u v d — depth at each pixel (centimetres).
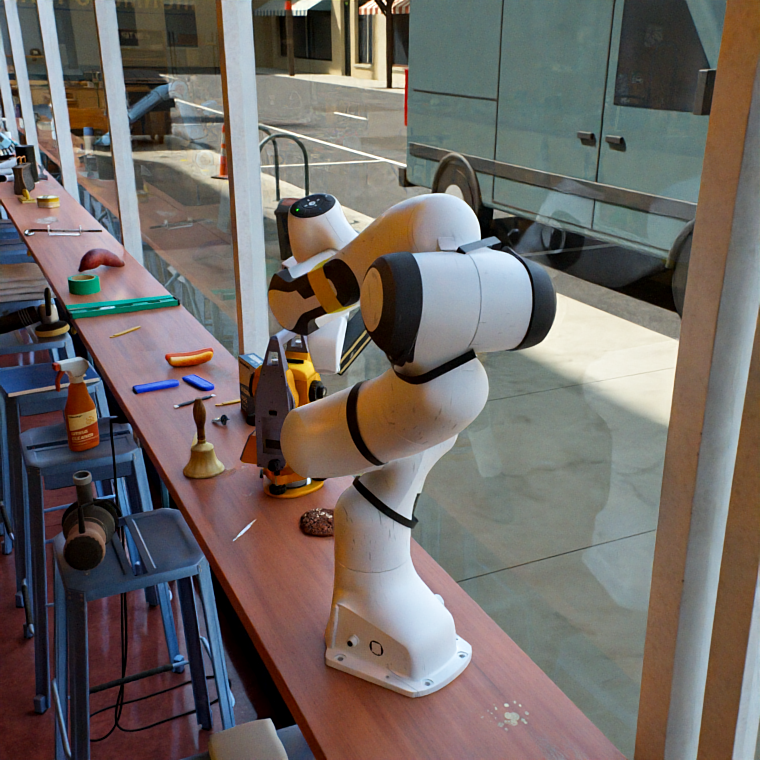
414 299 94.2
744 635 103.4
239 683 294.4
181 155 1517.4
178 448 202.3
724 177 93.2
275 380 170.9
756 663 104.9
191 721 279.0
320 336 147.2
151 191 1181.1
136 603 334.9
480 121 841.4
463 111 865.3
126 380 241.4
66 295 317.4
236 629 314.0
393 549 130.0
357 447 116.5
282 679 131.0
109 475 274.2
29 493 267.5
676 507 106.7
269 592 150.7
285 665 133.6
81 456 271.7
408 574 133.8
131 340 272.6
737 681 105.6
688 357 101.2
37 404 318.9
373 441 114.8
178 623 323.6
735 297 96.8
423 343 97.2
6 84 795.9
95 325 285.9
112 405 504.7
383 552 129.4
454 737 120.6
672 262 644.7
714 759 111.3
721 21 591.2
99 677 297.8
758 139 91.1
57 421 488.8
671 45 620.6
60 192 511.5
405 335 95.9
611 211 696.7
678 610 109.3
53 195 473.5
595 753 118.6
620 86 669.1
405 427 106.2
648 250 667.4
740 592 102.8
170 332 280.2
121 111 387.5
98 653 308.9
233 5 230.7
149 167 1380.5
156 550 222.9
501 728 122.3
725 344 98.4
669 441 106.0
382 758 117.2
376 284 95.7
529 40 758.9
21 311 371.0
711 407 100.6
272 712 282.2
